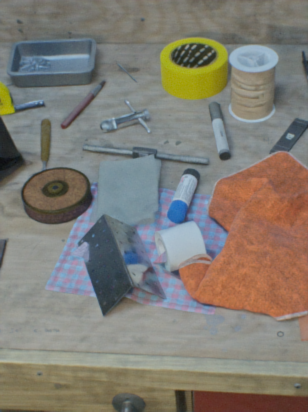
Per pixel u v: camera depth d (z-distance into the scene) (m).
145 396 1.048
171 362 0.974
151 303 1.042
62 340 1.007
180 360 0.976
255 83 1.272
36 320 1.032
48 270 1.096
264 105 1.304
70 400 1.070
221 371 0.963
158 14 1.469
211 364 0.970
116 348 0.994
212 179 1.219
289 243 1.076
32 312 1.043
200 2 1.445
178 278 1.061
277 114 1.331
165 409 1.063
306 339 0.987
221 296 1.022
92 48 1.442
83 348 0.996
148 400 1.053
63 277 1.083
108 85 1.416
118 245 1.063
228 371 0.962
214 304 1.027
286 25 1.460
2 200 1.206
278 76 1.412
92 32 1.507
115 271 1.043
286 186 1.192
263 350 0.981
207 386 0.984
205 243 1.117
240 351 0.982
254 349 0.983
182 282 1.066
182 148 1.277
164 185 1.214
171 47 1.402
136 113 1.320
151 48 1.499
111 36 1.509
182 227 1.061
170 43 1.507
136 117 1.319
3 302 1.058
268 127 1.307
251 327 1.008
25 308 1.048
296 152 1.256
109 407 1.072
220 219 1.135
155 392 1.040
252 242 1.066
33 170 1.254
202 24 1.474
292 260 1.052
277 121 1.317
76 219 1.168
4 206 1.195
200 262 1.049
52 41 1.467
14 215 1.180
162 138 1.298
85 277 1.081
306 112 1.331
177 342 0.996
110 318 1.029
